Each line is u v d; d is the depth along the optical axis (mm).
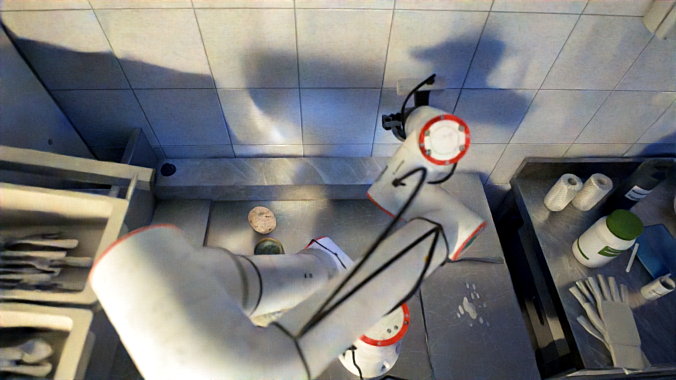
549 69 898
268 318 867
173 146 1068
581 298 961
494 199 1352
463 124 573
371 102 964
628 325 911
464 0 754
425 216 566
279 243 970
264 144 1079
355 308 436
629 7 772
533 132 1075
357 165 1096
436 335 900
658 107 1009
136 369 822
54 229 580
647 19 776
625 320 918
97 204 542
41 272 535
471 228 560
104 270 401
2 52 747
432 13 774
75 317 447
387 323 703
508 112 1008
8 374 448
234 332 374
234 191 1065
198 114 974
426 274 523
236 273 473
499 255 1027
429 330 906
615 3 765
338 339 417
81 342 435
